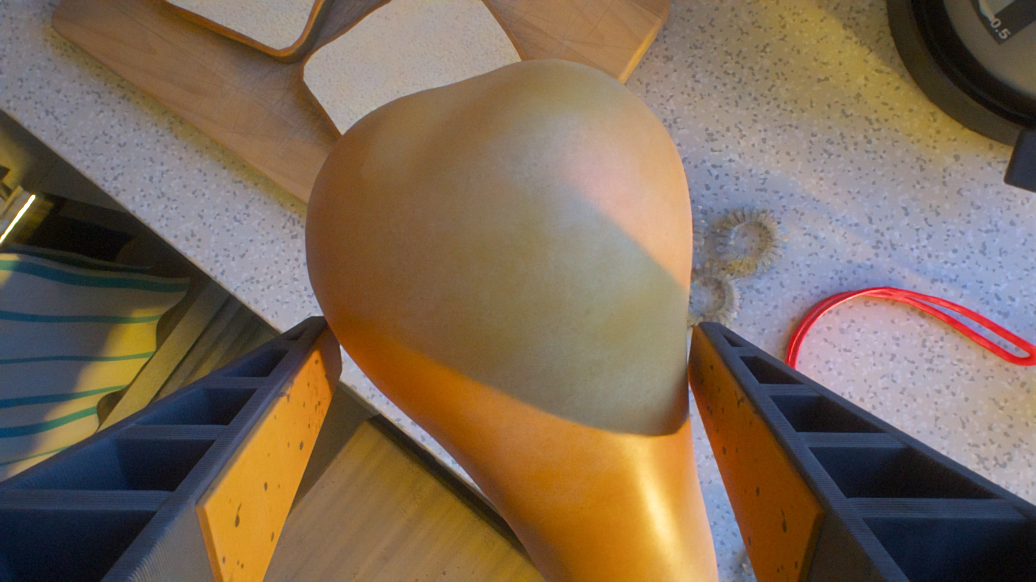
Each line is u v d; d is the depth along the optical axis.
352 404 1.312
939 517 0.071
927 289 0.365
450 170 0.087
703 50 0.384
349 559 0.484
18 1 0.423
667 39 0.386
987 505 0.072
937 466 0.080
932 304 0.364
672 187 0.100
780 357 0.369
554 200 0.086
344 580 0.483
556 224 0.086
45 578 0.073
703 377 0.117
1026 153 0.326
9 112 0.418
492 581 0.474
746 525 0.094
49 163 0.651
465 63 0.363
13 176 0.626
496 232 0.085
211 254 0.401
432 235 0.087
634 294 0.094
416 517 0.482
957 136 0.369
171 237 0.404
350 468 0.488
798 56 0.379
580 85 0.097
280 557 0.488
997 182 0.365
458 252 0.086
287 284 0.396
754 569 0.091
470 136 0.089
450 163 0.088
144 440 0.082
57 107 0.416
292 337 0.114
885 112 0.373
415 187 0.088
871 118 0.373
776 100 0.379
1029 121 0.349
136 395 1.084
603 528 0.107
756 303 0.372
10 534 0.070
